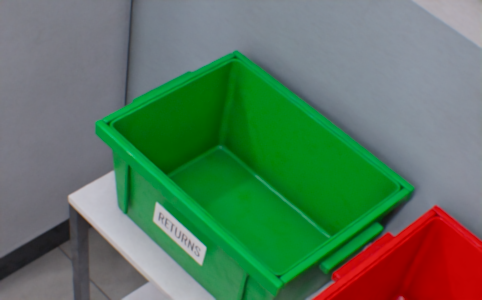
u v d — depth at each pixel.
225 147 1.571
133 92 1.845
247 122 1.489
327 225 1.464
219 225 1.198
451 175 1.257
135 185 1.343
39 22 1.505
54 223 2.024
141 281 2.081
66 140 1.824
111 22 1.654
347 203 1.397
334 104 1.374
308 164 1.423
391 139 1.316
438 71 1.170
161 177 1.238
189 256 1.340
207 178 1.522
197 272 1.353
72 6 1.538
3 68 1.521
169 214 1.287
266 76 1.404
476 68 1.115
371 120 1.328
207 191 1.503
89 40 1.644
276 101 1.405
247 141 1.516
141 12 1.656
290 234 1.464
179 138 1.466
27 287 2.025
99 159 1.972
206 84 1.416
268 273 1.152
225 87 1.464
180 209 1.231
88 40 1.642
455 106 1.180
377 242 1.229
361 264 1.181
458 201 1.274
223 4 1.451
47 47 1.569
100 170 2.008
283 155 1.460
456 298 1.310
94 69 1.721
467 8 1.073
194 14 1.529
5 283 2.024
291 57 1.393
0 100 1.576
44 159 1.814
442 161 1.256
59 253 2.103
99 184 1.489
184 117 1.434
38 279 2.045
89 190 1.478
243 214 1.480
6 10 1.422
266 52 1.434
